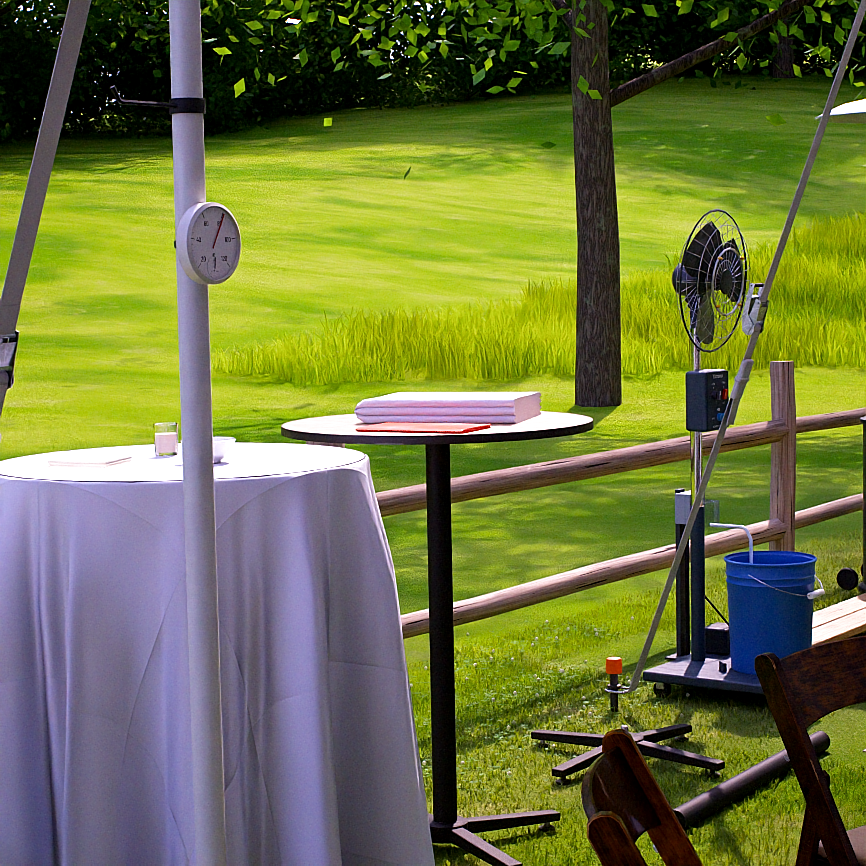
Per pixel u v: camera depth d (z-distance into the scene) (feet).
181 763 11.928
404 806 12.786
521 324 77.244
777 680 10.903
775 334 69.527
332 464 12.622
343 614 12.683
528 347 67.391
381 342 68.378
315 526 12.284
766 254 99.007
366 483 12.828
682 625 23.623
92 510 11.926
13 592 12.223
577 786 17.896
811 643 21.332
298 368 66.424
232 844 11.920
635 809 9.031
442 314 80.031
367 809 12.789
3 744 12.246
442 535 15.837
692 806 16.614
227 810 11.911
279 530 12.139
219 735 10.722
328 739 12.185
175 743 11.930
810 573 21.117
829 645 11.461
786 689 10.888
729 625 21.449
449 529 15.872
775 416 27.015
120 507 11.915
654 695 21.667
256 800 12.288
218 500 11.951
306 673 12.102
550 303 85.174
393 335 68.068
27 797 12.300
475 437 14.643
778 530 26.846
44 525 12.120
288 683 12.165
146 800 12.228
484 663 23.480
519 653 23.986
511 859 15.311
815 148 19.126
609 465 23.053
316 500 12.311
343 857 12.847
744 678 20.973
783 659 11.121
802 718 10.991
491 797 17.581
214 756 10.699
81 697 11.826
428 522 15.877
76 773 11.816
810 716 11.056
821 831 10.732
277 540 12.144
